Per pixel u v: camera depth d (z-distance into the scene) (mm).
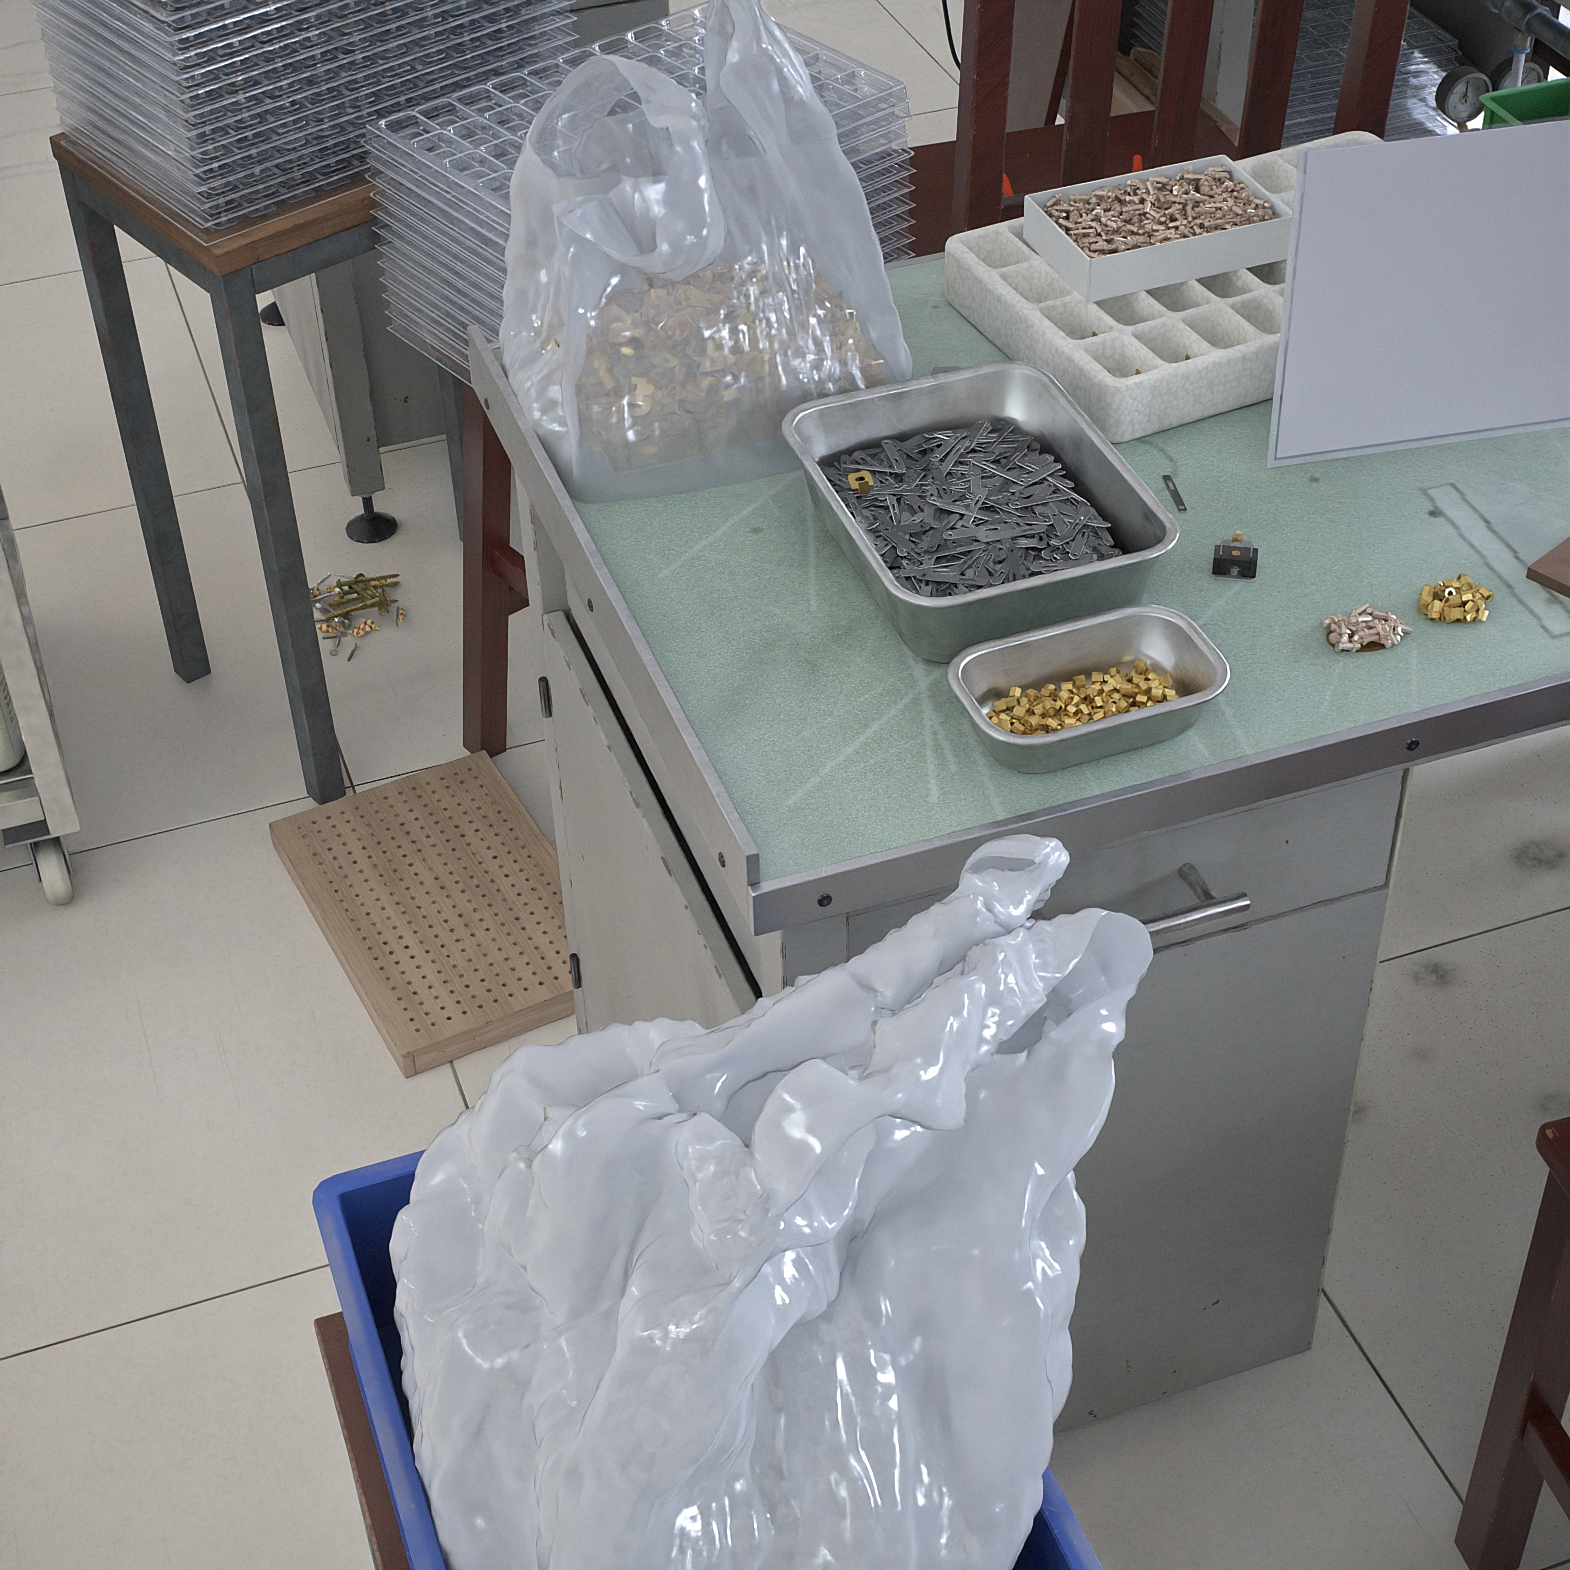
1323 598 1502
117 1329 2045
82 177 2291
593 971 2010
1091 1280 1736
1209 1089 1649
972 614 1427
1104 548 1490
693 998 1640
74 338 3264
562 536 1579
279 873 2463
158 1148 2194
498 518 2401
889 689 1446
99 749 2617
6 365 3216
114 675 2713
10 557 2606
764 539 1564
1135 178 1761
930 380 1585
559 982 2293
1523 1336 1679
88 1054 2282
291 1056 2274
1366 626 1464
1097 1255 1720
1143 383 1612
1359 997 1645
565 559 1588
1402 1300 2035
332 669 2711
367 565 2857
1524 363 1594
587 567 1526
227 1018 2313
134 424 2491
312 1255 2099
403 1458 1146
